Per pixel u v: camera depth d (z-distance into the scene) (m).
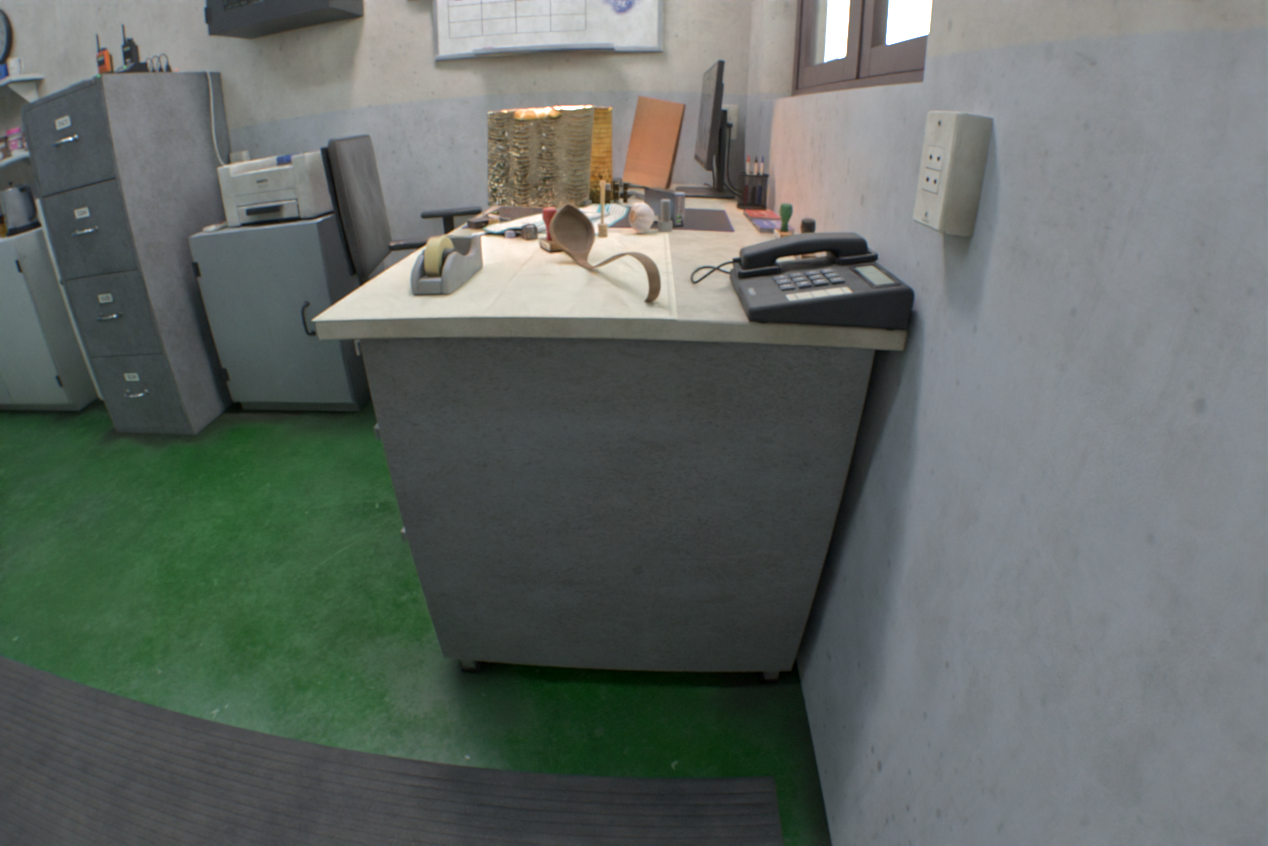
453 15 1.669
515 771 0.907
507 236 1.081
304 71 1.757
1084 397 0.356
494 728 0.981
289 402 2.024
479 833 0.797
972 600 0.500
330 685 1.031
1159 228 0.271
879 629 0.722
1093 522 0.341
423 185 1.998
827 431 0.762
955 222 0.502
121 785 0.750
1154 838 0.230
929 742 0.545
